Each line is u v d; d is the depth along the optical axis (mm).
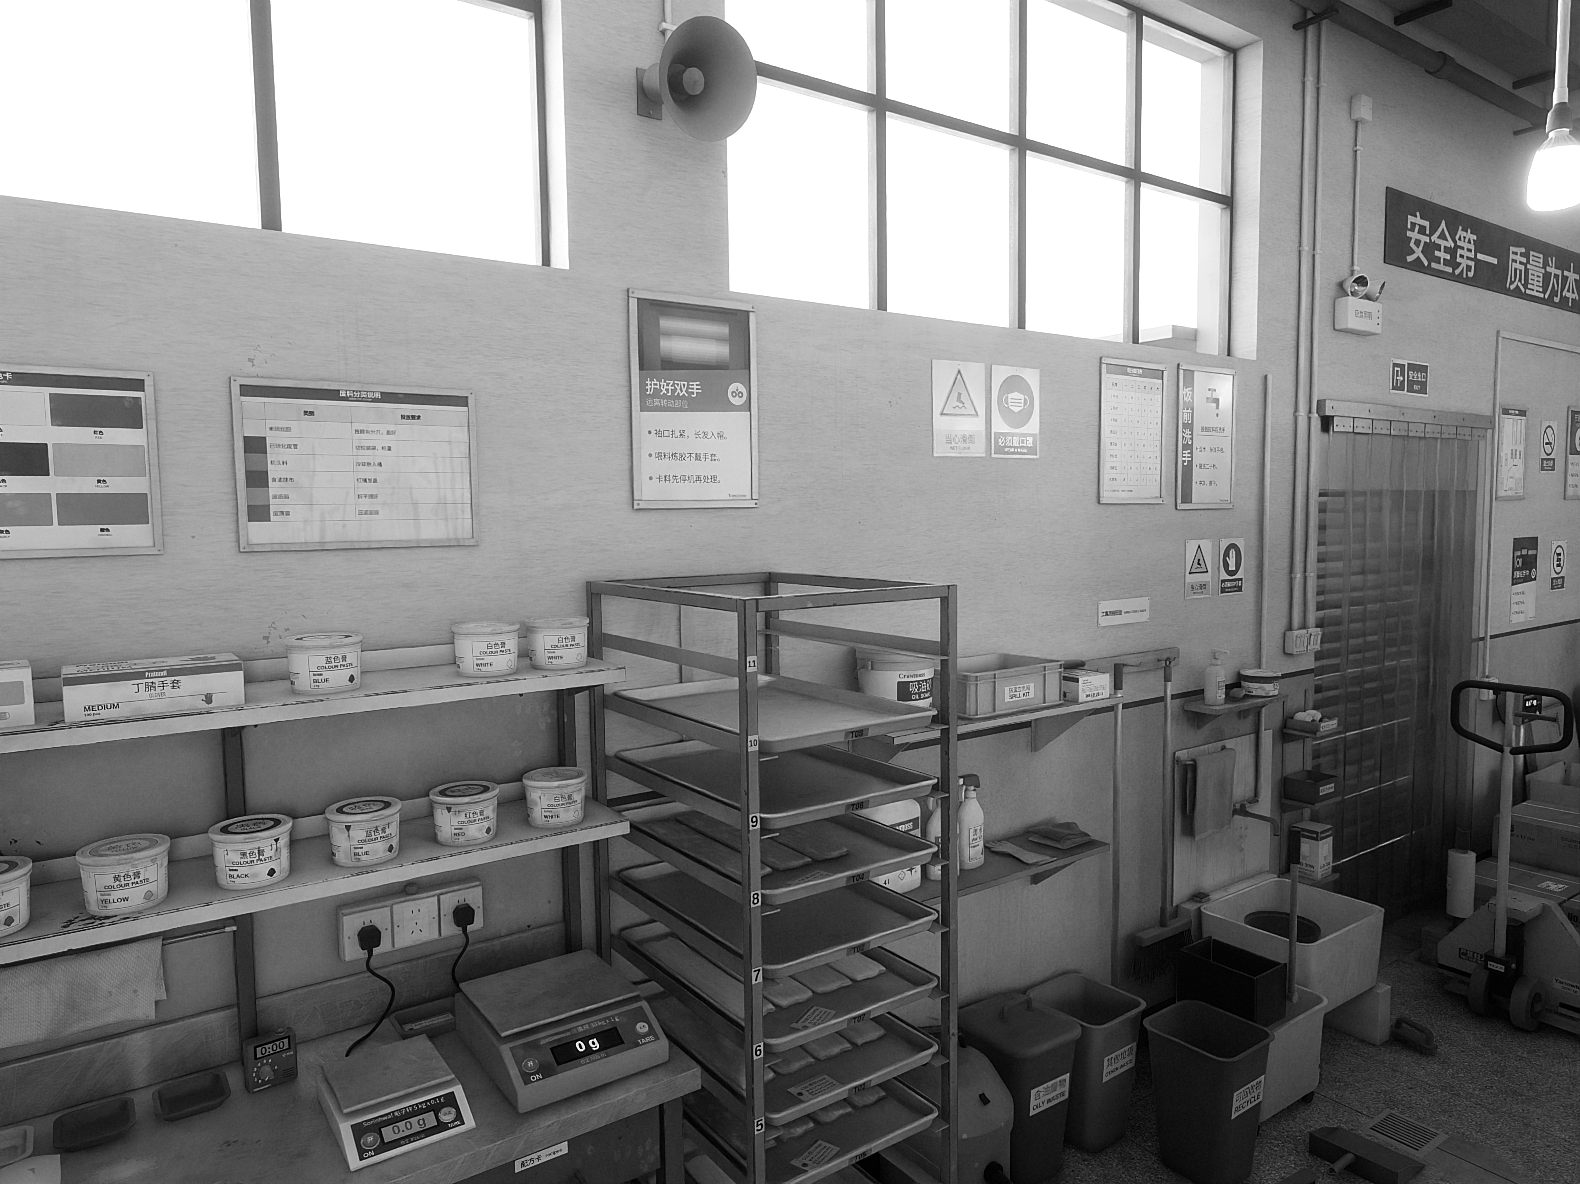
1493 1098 3187
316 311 1905
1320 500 4326
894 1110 2116
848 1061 2052
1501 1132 3014
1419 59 4007
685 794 1975
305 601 1922
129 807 1777
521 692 1878
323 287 1910
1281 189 3708
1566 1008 3606
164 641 1795
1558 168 2128
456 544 2069
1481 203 4635
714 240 2380
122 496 1744
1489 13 4181
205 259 1799
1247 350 3701
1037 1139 2780
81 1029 1677
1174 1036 2965
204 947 1855
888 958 2160
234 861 1649
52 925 1522
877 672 2521
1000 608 2994
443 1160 1582
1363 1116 3102
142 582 1772
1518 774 4971
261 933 1908
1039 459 3054
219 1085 1780
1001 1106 2541
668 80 2153
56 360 1686
